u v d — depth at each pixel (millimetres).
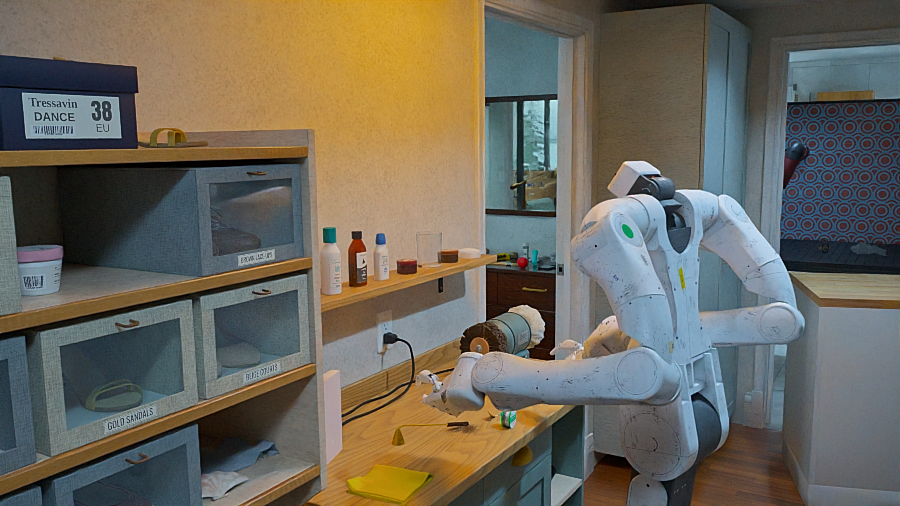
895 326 3131
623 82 3438
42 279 1040
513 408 1451
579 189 3427
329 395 1704
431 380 1607
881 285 3430
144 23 1466
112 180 1247
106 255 1280
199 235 1164
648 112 3398
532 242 4855
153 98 1494
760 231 4129
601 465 3799
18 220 1286
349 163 2018
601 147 3531
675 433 1515
